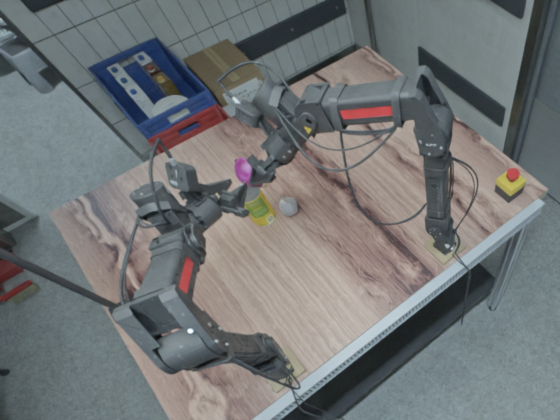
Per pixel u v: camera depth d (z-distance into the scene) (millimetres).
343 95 614
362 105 607
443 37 1933
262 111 659
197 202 677
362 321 920
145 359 879
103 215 1041
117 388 1753
